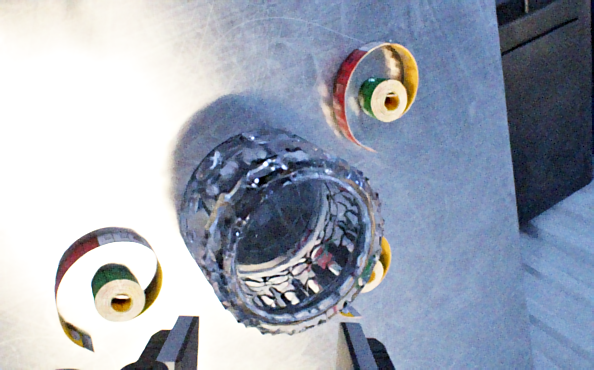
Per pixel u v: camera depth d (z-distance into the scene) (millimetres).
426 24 439
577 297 911
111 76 342
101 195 363
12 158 331
